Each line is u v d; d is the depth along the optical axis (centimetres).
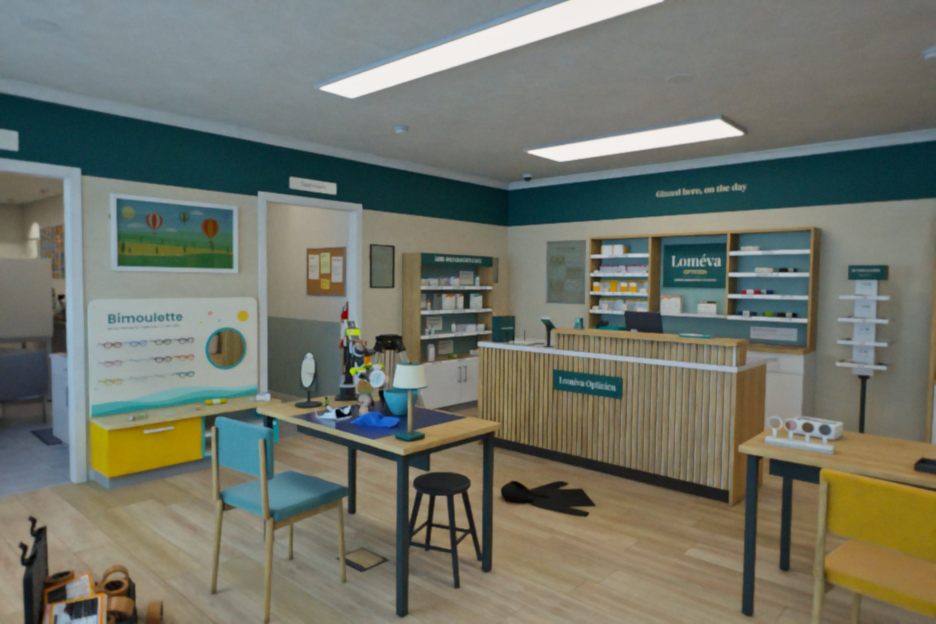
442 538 345.3
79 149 423.9
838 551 225.5
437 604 274.6
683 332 629.3
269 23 298.7
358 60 347.5
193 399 486.6
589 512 385.2
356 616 264.1
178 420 445.8
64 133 416.9
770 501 410.5
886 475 230.4
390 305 640.1
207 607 270.0
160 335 465.9
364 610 269.0
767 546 339.5
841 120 462.0
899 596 195.8
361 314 610.9
